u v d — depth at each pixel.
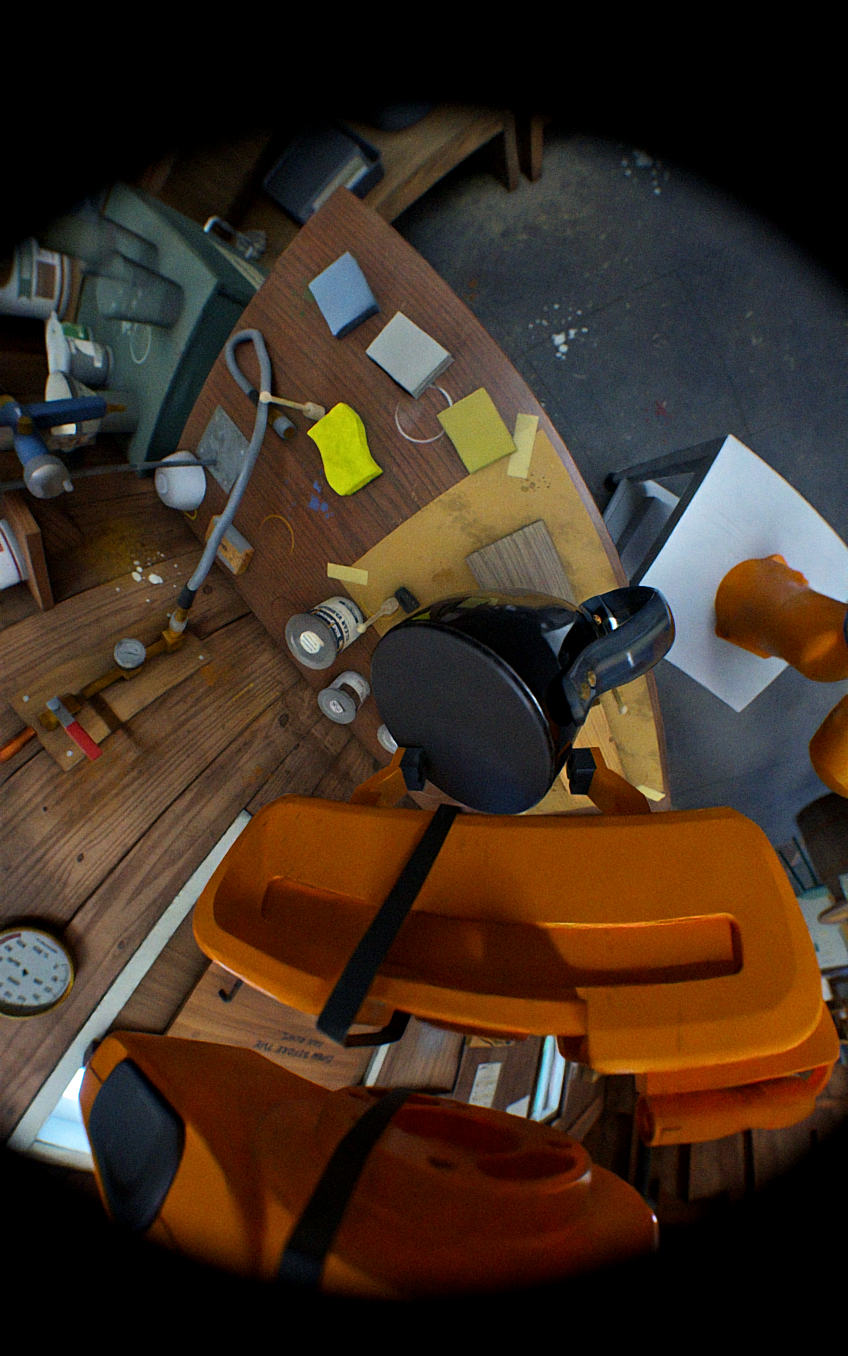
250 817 0.437
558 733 0.097
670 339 0.390
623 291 0.348
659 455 0.636
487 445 0.261
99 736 0.283
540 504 0.289
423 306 0.177
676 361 0.426
